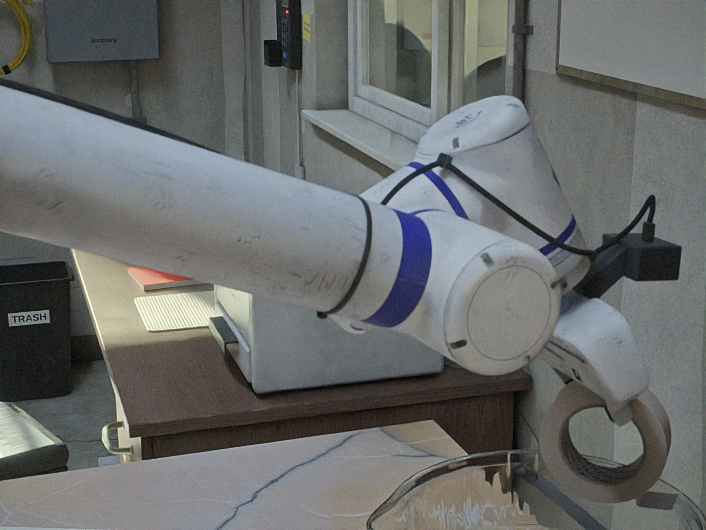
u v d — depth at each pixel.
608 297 1.885
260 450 1.965
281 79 3.820
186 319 2.492
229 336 2.186
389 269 0.842
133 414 2.021
